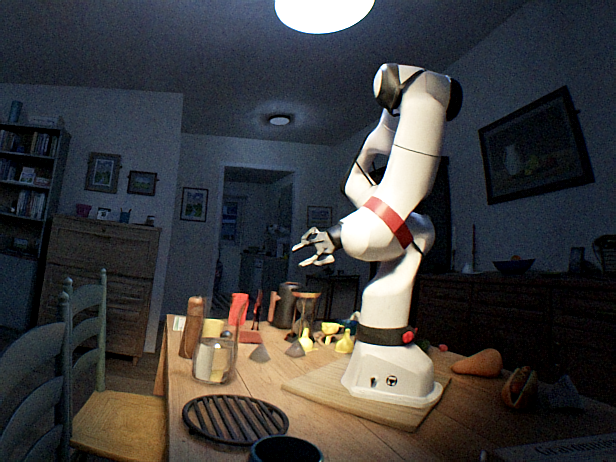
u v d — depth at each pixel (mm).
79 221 2515
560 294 487
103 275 1103
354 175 817
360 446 247
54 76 3277
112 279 2340
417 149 451
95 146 3181
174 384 537
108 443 624
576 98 667
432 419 247
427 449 190
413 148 458
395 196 480
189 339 708
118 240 2419
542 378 433
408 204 458
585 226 566
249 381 545
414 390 313
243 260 6254
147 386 1764
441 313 1177
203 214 3964
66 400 517
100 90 3379
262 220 6654
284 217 4808
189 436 345
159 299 2610
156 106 3222
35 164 3192
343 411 356
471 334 891
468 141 1557
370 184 758
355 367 432
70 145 3225
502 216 1139
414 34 1630
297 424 347
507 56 1154
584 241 557
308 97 2827
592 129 580
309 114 3172
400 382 342
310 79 2521
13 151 3090
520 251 936
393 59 1952
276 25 1979
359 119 3038
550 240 748
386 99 545
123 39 2477
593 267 487
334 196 3735
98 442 626
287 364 629
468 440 172
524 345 568
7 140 3077
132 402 882
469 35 1404
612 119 483
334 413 358
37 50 2811
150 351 2447
